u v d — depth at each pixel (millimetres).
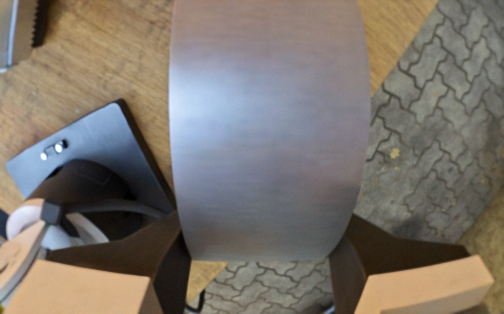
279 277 1516
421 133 1157
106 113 205
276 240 92
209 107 72
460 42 966
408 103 1101
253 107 72
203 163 76
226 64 71
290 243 94
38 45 177
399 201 1311
